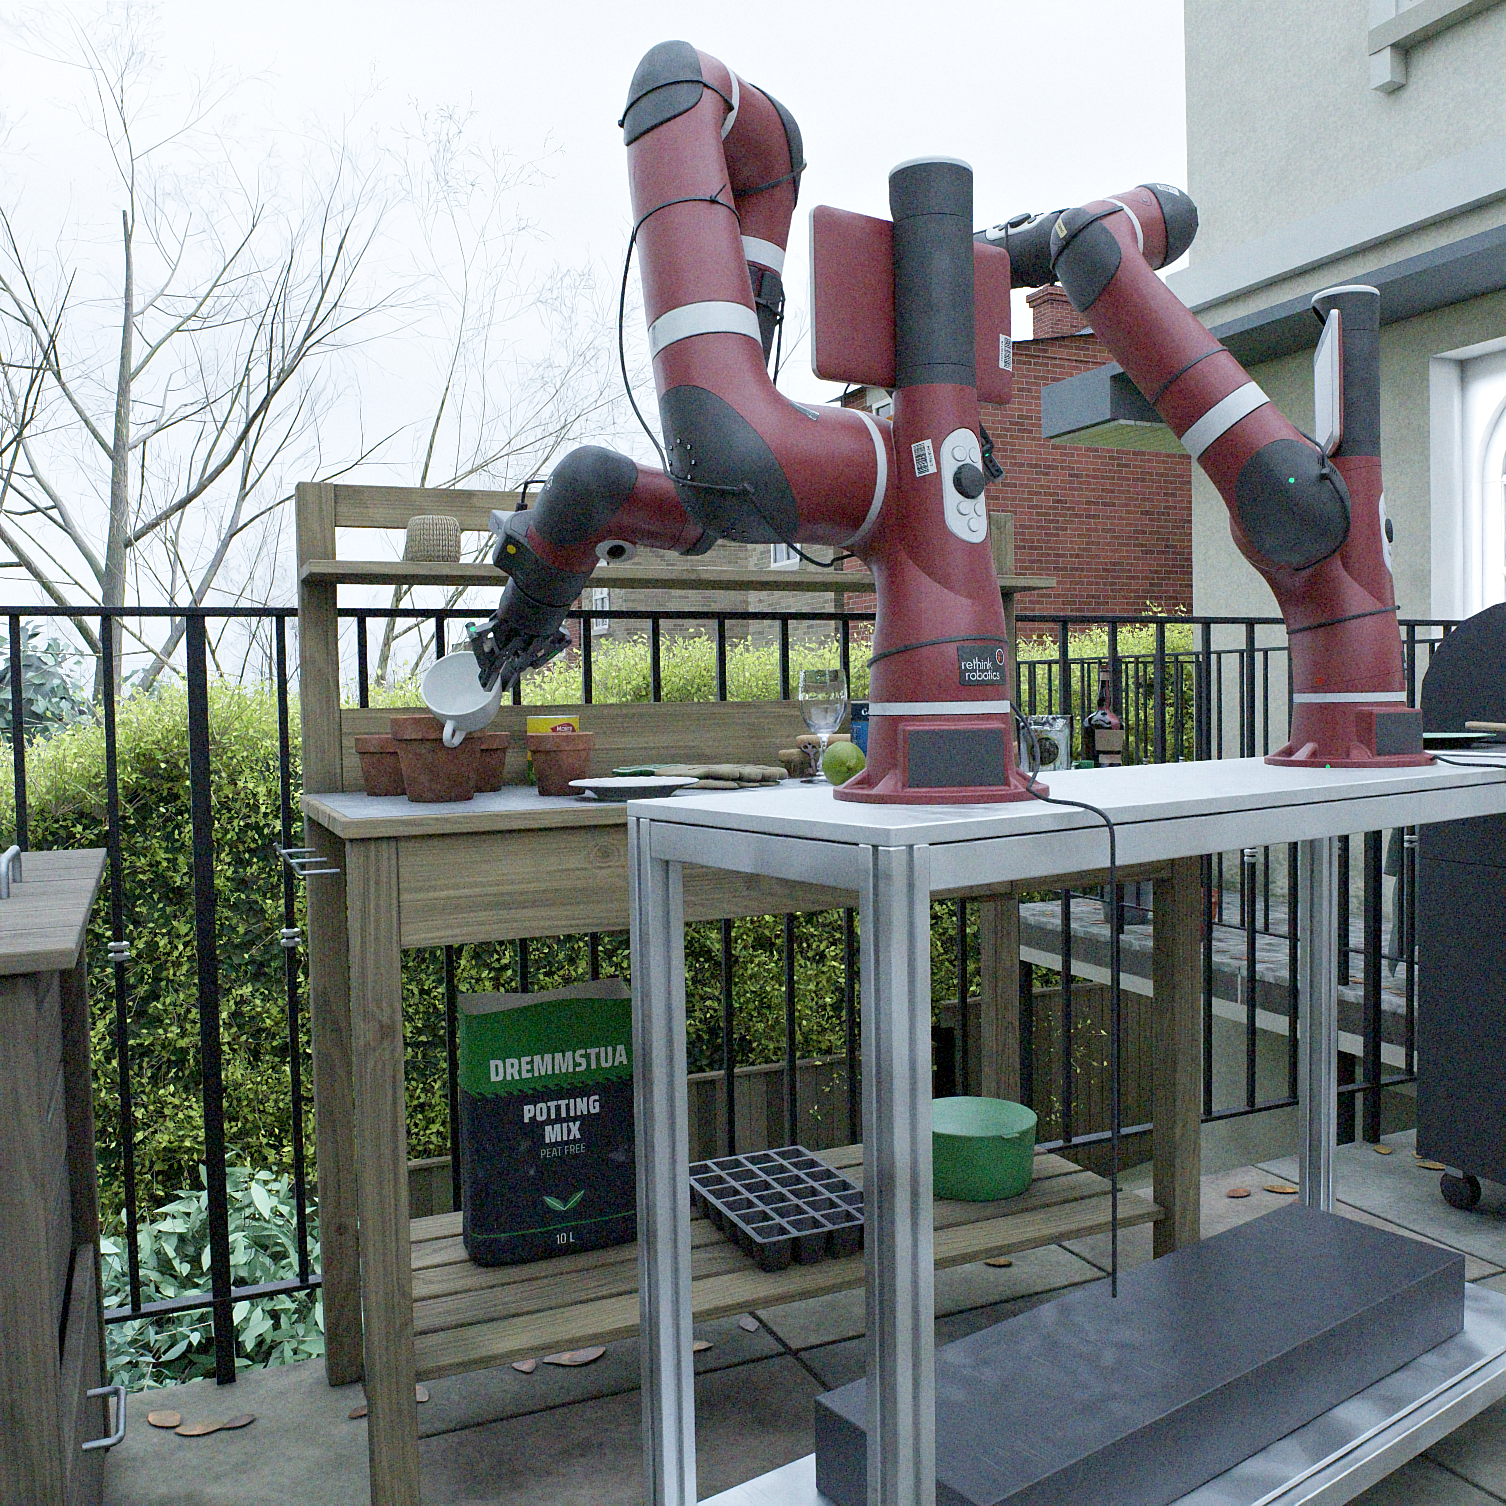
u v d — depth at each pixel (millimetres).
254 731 6639
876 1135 1055
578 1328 1643
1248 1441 1444
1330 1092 2031
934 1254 1845
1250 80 6221
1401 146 5482
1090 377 6597
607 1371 1972
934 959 7769
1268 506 1550
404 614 2016
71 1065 1731
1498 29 5055
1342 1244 1763
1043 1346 1508
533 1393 1911
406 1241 1518
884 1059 1042
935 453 1270
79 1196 1738
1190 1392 1398
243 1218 5366
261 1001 6399
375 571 1814
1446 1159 2489
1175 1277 1678
